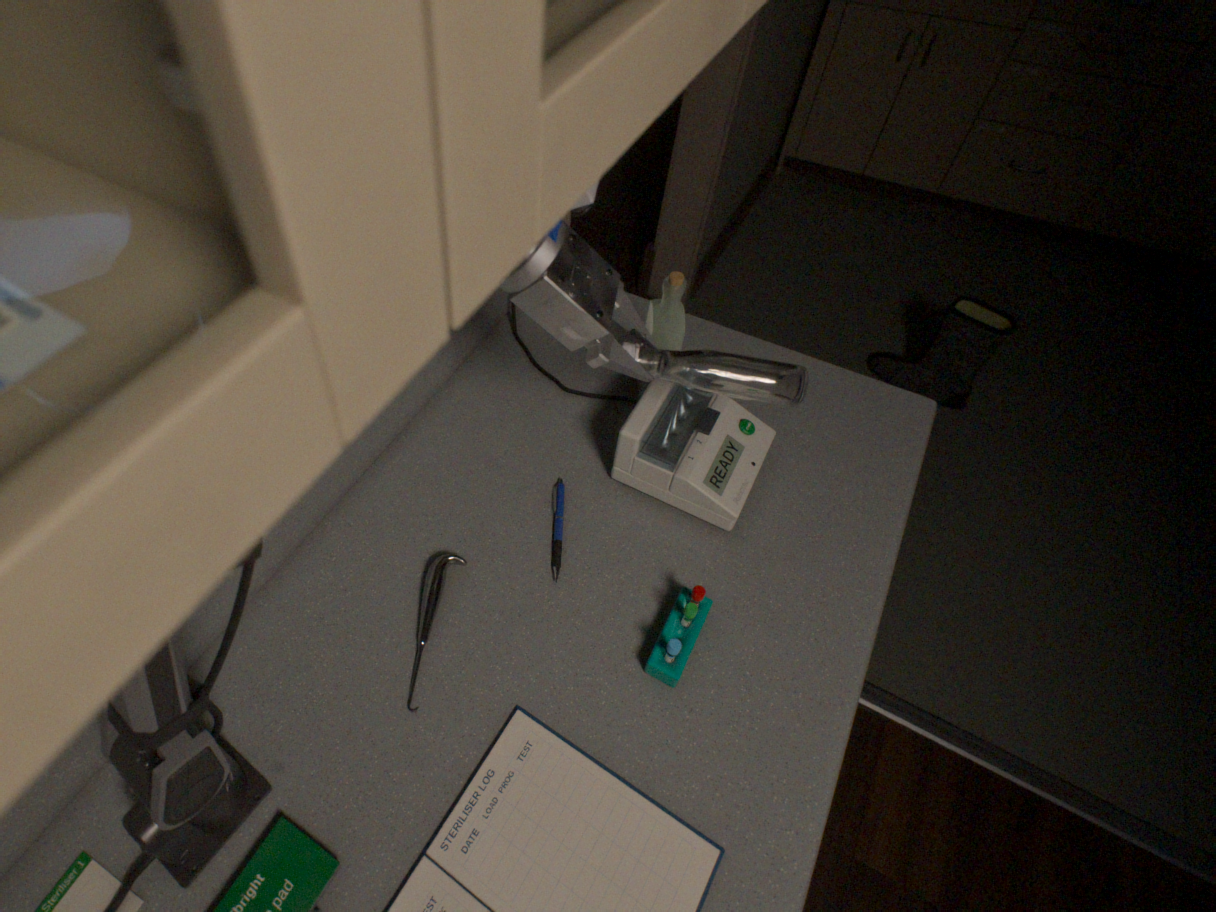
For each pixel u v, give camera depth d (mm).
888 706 1543
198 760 515
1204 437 2011
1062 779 1441
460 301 229
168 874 610
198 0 117
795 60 2496
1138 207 2381
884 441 904
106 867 615
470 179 204
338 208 158
